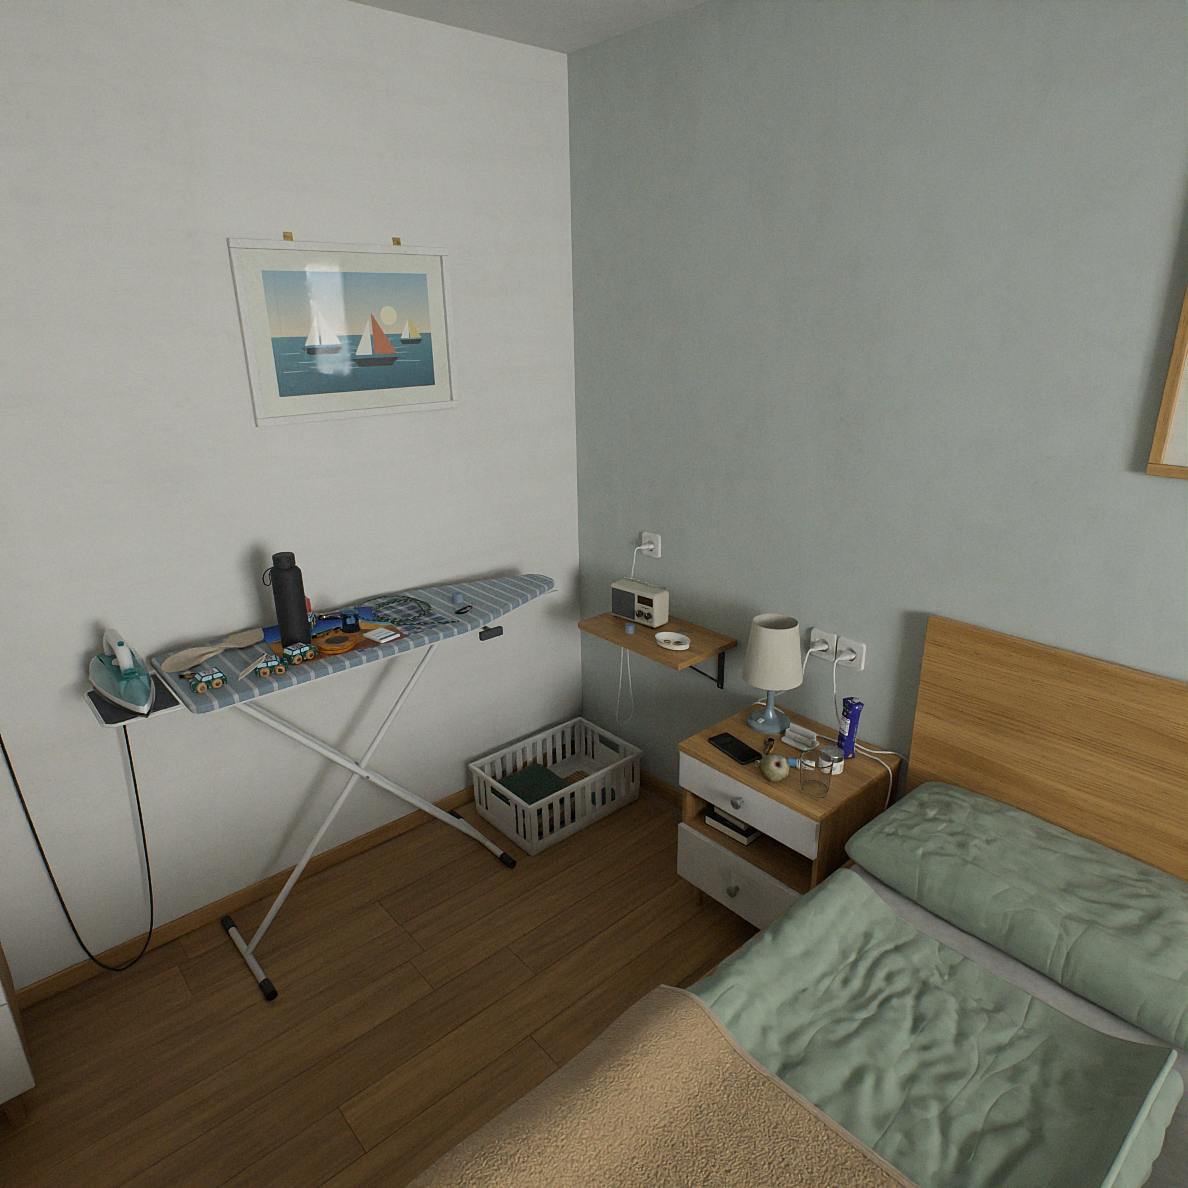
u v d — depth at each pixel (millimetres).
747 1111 1124
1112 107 1468
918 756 2041
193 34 1812
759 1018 1292
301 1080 1861
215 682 1839
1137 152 1456
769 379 2171
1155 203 1454
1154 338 1501
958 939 1593
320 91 2016
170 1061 1914
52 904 2060
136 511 1969
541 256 2568
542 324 2634
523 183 2461
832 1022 1292
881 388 1934
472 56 2257
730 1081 1166
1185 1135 1210
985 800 1830
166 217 1862
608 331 2597
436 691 2708
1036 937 1468
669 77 2189
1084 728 1717
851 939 1450
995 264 1679
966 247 1714
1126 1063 1195
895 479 1961
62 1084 1860
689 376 2383
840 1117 1141
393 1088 1839
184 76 1820
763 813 2014
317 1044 1953
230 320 2006
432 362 2394
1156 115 1424
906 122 1748
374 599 2408
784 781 2016
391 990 2106
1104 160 1496
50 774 1983
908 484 1939
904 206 1793
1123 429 1573
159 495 1995
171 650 2103
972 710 1901
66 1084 1860
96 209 1771
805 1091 1175
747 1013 1286
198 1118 1777
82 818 2058
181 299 1923
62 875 2059
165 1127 1758
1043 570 1748
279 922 2348
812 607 2239
